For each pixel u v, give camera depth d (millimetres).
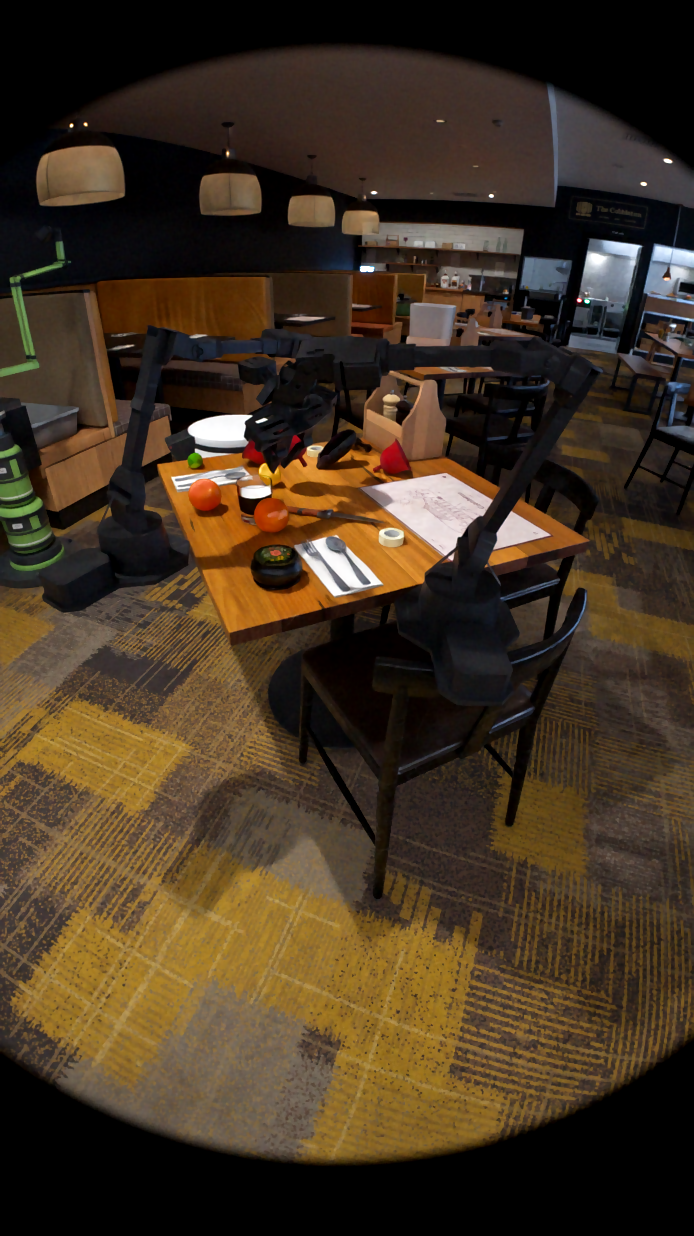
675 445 2905
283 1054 877
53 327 2409
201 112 3599
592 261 11829
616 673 1810
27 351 1906
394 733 839
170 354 802
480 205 8851
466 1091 819
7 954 982
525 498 2985
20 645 1849
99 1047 854
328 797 1374
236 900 1135
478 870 1208
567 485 1464
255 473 1374
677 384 2975
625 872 1192
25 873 1146
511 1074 840
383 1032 916
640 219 7948
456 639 722
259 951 1043
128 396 4379
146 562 926
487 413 2544
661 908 1108
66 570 848
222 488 1284
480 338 4215
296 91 3152
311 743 1502
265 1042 894
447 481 1357
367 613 2077
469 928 1092
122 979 973
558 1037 893
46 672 1736
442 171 6193
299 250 7881
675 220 7713
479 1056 874
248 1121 767
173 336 794
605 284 12018
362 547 1048
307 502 1226
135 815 1304
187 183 5103
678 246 7956
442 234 9389
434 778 1432
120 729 1543
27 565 2191
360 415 2893
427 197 8801
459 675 670
